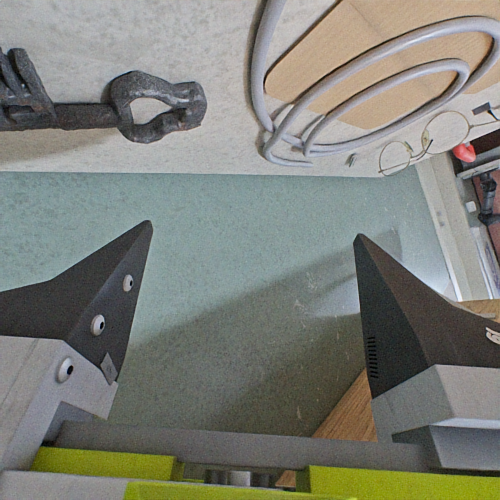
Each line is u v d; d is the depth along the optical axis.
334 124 0.278
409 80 0.225
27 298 0.075
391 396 0.080
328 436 0.349
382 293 0.090
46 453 0.059
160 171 0.264
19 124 0.133
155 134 0.178
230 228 0.345
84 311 0.072
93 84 0.135
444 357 0.067
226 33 0.129
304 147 0.283
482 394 0.059
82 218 0.232
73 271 0.085
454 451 0.061
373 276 0.097
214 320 0.299
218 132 0.222
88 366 0.075
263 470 0.300
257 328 0.339
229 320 0.313
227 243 0.336
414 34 0.161
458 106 0.338
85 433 0.065
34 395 0.056
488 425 0.061
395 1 0.137
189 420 0.256
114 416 0.216
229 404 0.289
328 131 0.292
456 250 1.867
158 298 0.262
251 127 0.231
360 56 0.170
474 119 0.423
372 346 0.094
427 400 0.065
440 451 0.061
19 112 0.127
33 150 0.172
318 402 0.387
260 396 0.319
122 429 0.066
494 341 0.070
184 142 0.222
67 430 0.065
